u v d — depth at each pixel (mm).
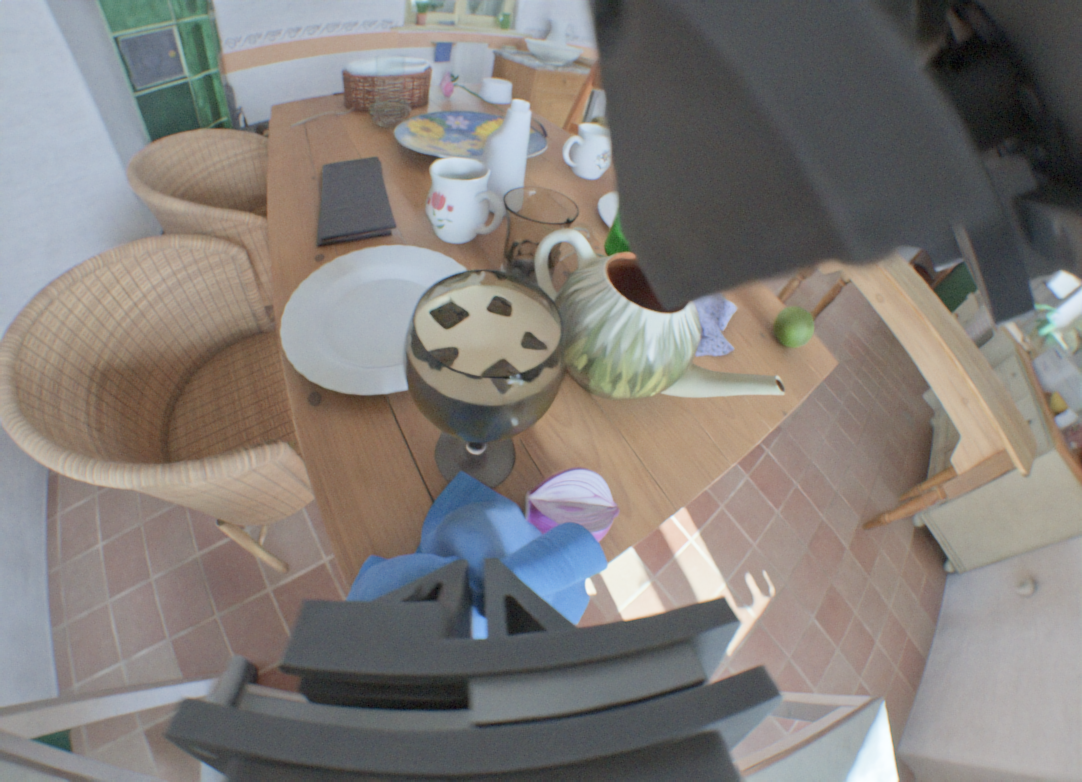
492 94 1046
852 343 2155
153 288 492
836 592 1088
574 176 783
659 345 332
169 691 337
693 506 1211
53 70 324
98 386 375
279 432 634
